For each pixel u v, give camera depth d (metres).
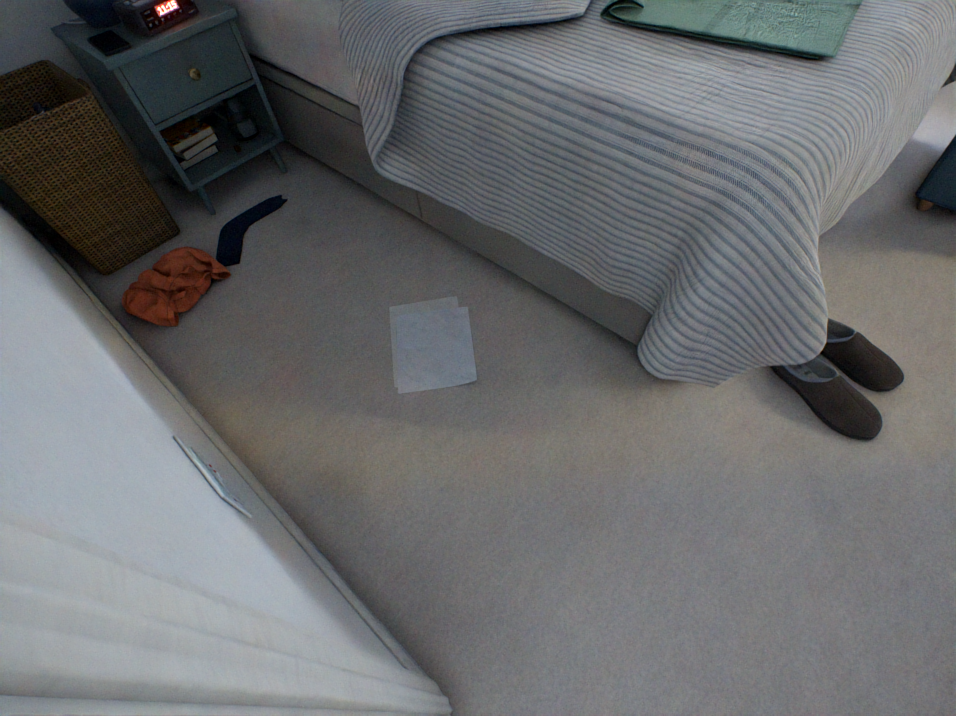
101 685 0.165
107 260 1.672
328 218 1.802
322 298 1.573
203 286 1.599
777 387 1.277
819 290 0.907
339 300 1.563
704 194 0.877
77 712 0.155
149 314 1.499
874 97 0.905
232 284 1.639
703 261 0.920
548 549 1.088
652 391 1.296
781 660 0.942
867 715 0.886
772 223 0.839
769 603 0.998
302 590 0.653
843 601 0.991
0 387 0.317
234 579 0.422
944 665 0.920
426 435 1.269
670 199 0.931
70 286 1.294
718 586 1.022
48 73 1.587
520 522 1.126
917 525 1.062
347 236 1.737
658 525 1.100
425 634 1.010
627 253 1.087
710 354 1.089
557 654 0.973
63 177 1.458
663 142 0.890
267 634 0.317
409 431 1.279
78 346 0.680
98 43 1.422
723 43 1.036
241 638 0.279
